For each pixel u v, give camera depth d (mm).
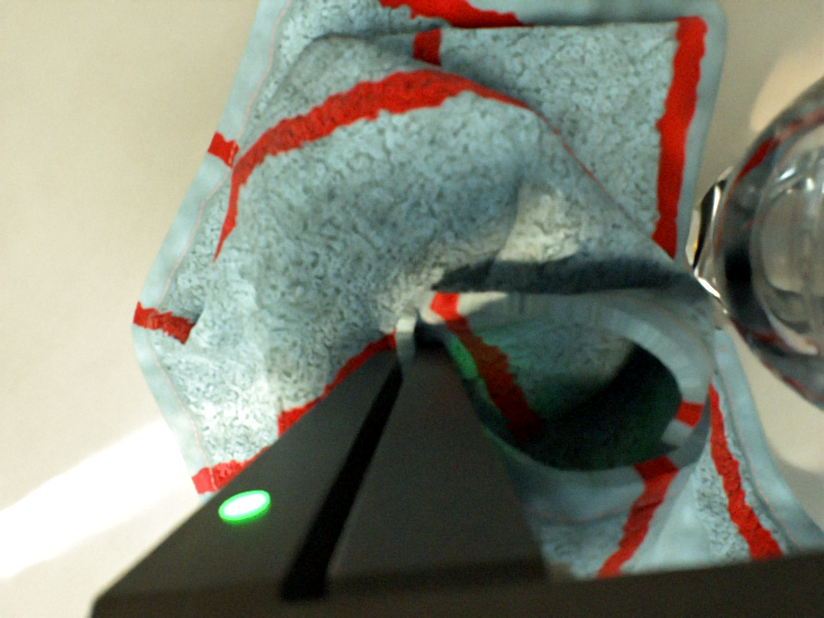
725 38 133
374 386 109
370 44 118
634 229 127
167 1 180
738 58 161
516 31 136
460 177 119
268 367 133
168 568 54
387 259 132
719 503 162
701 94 134
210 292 156
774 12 158
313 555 58
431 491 61
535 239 118
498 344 125
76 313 197
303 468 74
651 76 130
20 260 198
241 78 172
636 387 146
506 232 132
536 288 124
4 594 217
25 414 205
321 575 59
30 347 202
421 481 64
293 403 135
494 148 115
